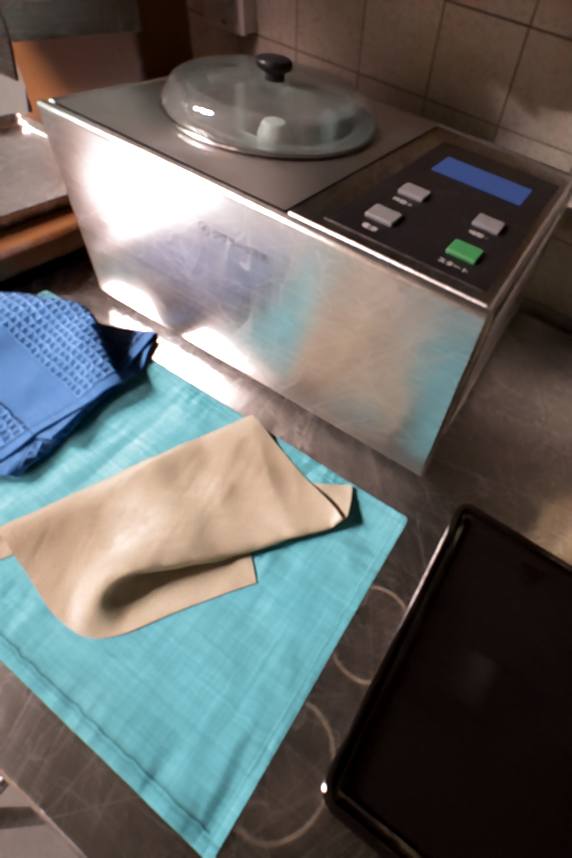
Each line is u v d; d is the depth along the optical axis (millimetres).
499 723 295
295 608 323
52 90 608
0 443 355
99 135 342
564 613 350
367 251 297
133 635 295
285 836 247
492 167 428
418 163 403
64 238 503
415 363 320
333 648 310
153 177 340
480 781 273
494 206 370
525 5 460
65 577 309
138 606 305
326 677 299
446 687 303
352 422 403
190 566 328
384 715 287
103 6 436
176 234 367
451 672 310
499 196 385
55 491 348
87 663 281
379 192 350
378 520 379
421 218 334
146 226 381
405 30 528
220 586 323
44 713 263
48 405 385
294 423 431
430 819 258
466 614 337
